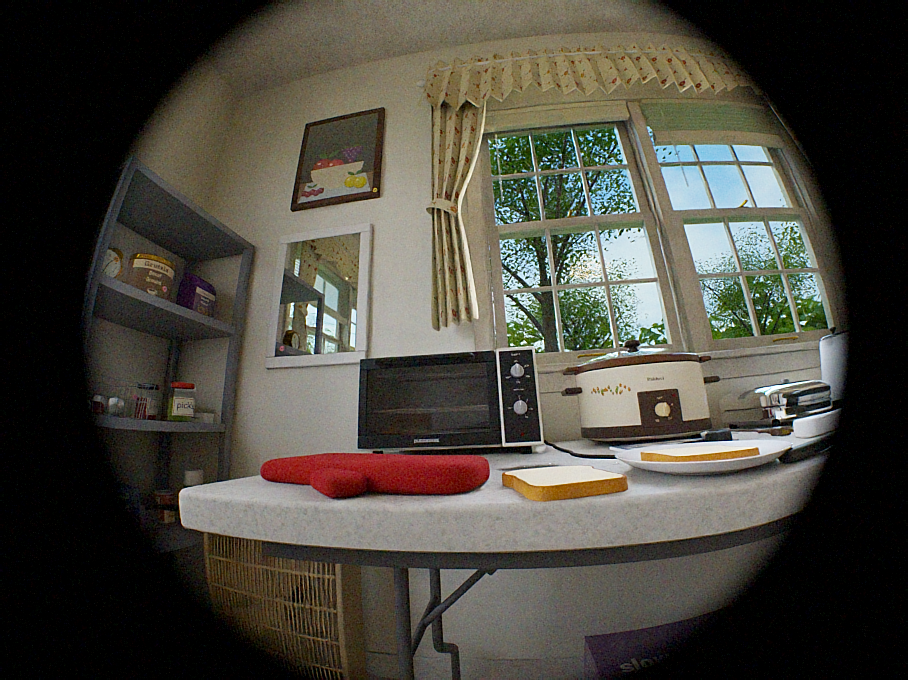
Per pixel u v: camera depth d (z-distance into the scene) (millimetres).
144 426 806
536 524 276
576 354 1120
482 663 859
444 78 1284
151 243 1185
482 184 1325
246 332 1257
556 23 1416
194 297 1134
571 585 901
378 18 1363
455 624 910
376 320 1195
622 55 1196
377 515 294
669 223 1150
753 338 1051
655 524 263
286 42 1409
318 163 1407
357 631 839
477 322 1127
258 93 1653
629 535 265
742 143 1198
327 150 1421
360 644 838
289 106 1574
